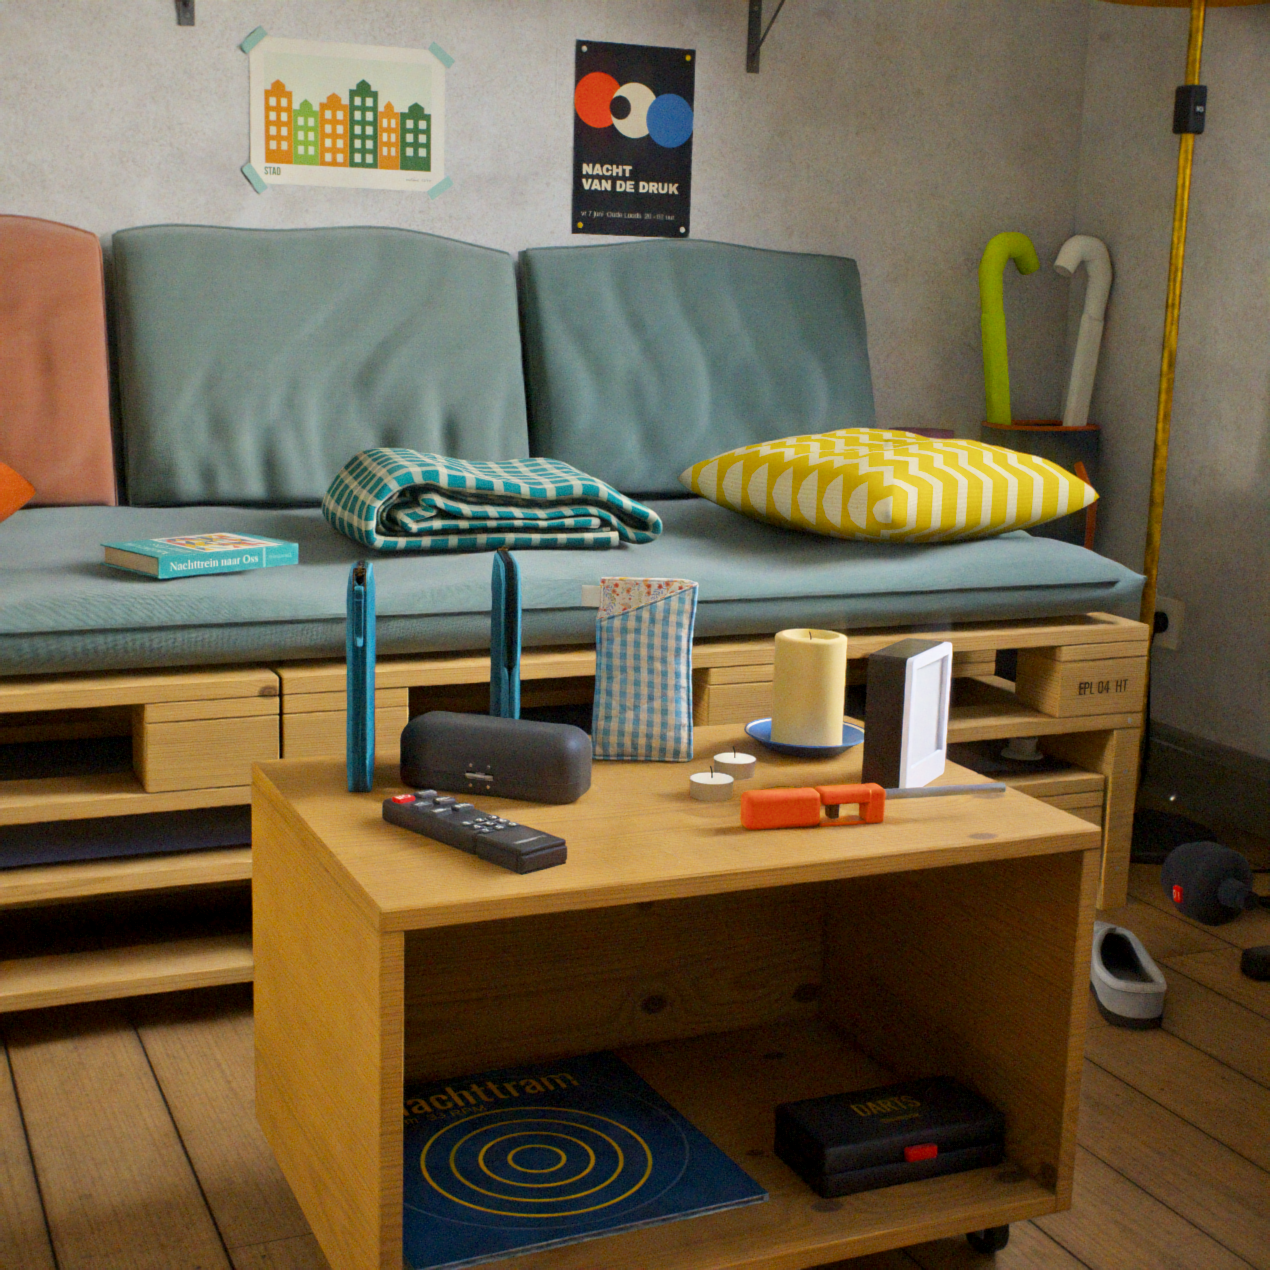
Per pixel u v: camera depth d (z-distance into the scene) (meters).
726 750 1.726
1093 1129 1.874
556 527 2.282
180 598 1.970
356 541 2.341
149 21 2.603
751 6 2.966
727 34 2.963
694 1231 1.487
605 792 1.571
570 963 1.800
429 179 2.807
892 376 3.208
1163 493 2.781
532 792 1.526
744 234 3.041
